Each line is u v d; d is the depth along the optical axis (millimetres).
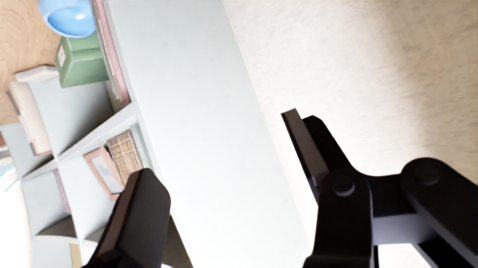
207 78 503
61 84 795
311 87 524
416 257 456
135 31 418
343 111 493
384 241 63
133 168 624
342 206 58
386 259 492
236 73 569
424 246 60
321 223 56
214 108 494
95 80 875
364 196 58
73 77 760
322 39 491
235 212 459
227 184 464
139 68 405
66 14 576
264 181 535
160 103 415
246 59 615
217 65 533
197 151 439
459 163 389
